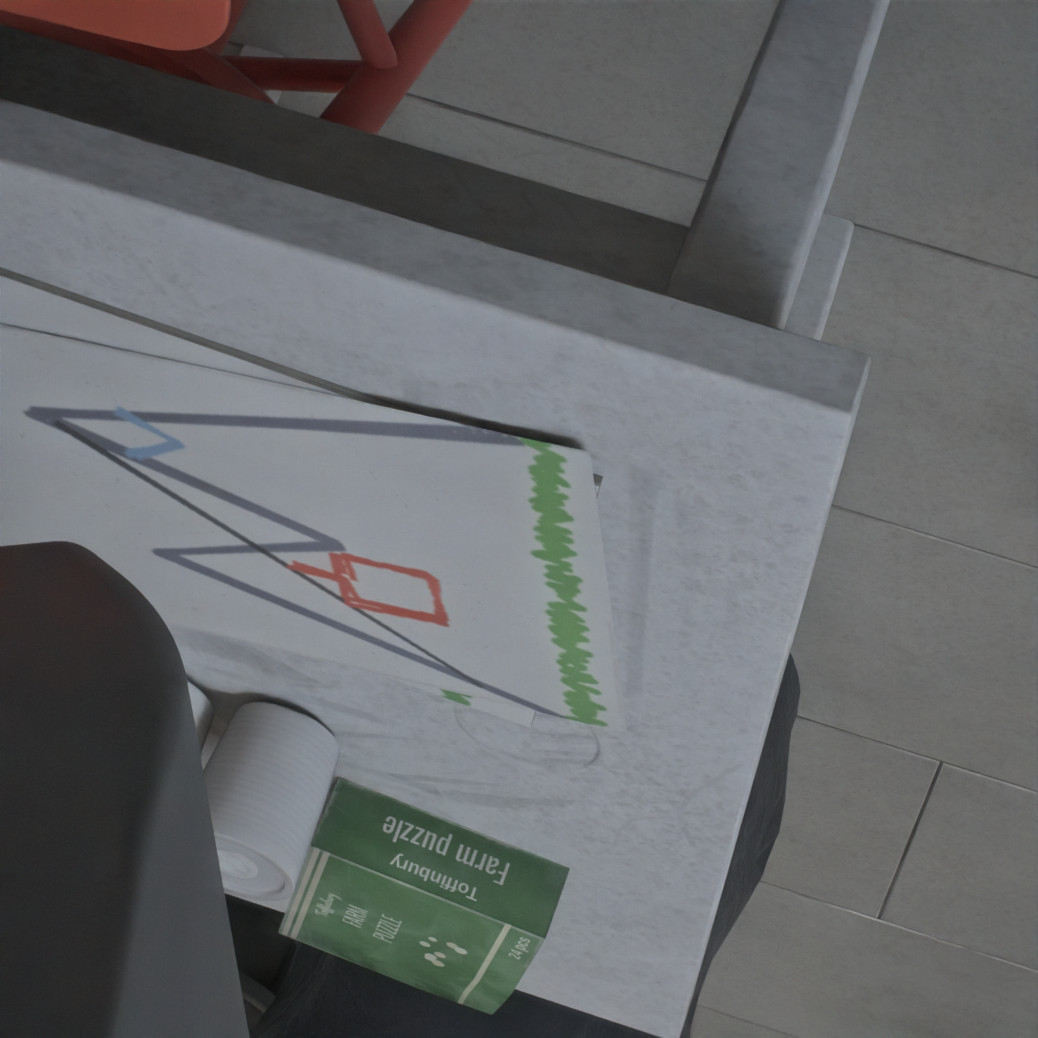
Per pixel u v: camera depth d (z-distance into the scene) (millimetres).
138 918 194
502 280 1028
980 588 1994
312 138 1120
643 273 1095
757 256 1087
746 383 1011
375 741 1338
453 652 1232
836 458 1030
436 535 1155
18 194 1059
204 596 1263
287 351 1088
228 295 1070
